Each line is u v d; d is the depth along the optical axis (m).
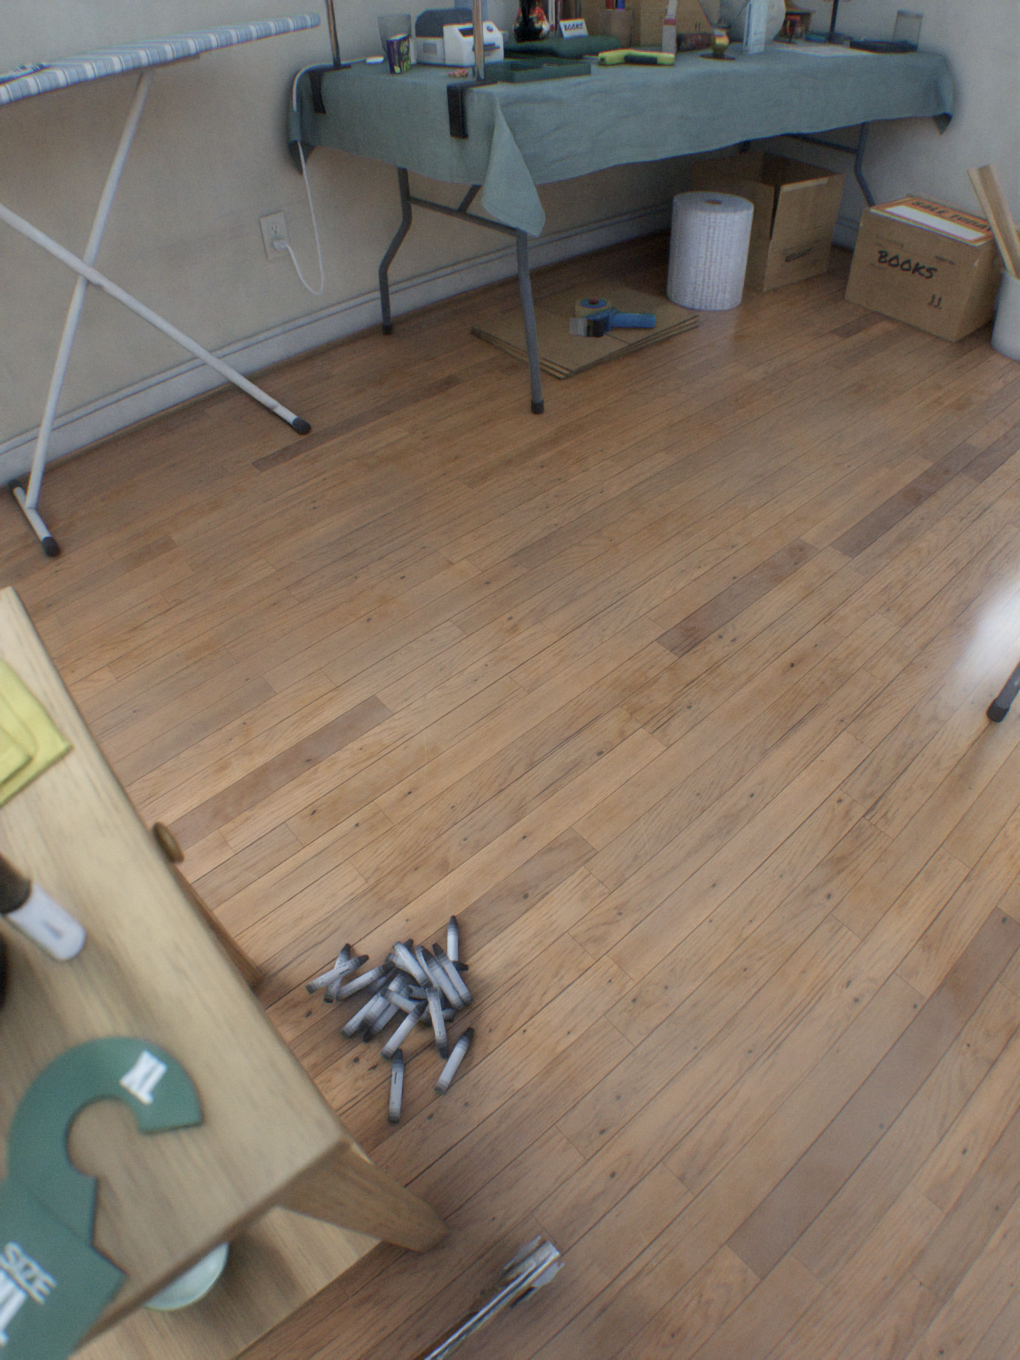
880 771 1.173
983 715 1.239
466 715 1.266
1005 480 1.693
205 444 1.844
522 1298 0.700
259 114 1.662
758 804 1.142
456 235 2.245
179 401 1.961
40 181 1.439
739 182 2.219
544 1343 0.703
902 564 1.493
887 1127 0.835
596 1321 0.716
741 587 1.453
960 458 1.750
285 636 1.394
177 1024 0.329
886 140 2.355
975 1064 0.874
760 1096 0.870
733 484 1.672
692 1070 0.895
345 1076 0.898
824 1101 0.861
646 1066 0.901
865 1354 0.675
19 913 0.311
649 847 1.101
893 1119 0.840
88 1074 0.309
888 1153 0.815
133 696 1.307
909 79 1.969
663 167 2.609
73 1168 0.282
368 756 1.216
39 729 0.440
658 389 1.955
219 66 1.533
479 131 1.340
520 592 1.455
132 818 0.402
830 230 2.416
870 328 2.228
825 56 1.757
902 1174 0.797
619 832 1.118
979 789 1.143
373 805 1.156
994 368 2.077
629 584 1.463
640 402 1.911
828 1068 0.887
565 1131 0.853
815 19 2.267
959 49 2.000
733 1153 0.828
